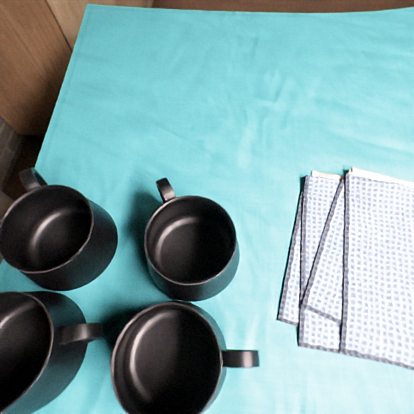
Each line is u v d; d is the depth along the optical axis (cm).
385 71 48.9
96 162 42.4
